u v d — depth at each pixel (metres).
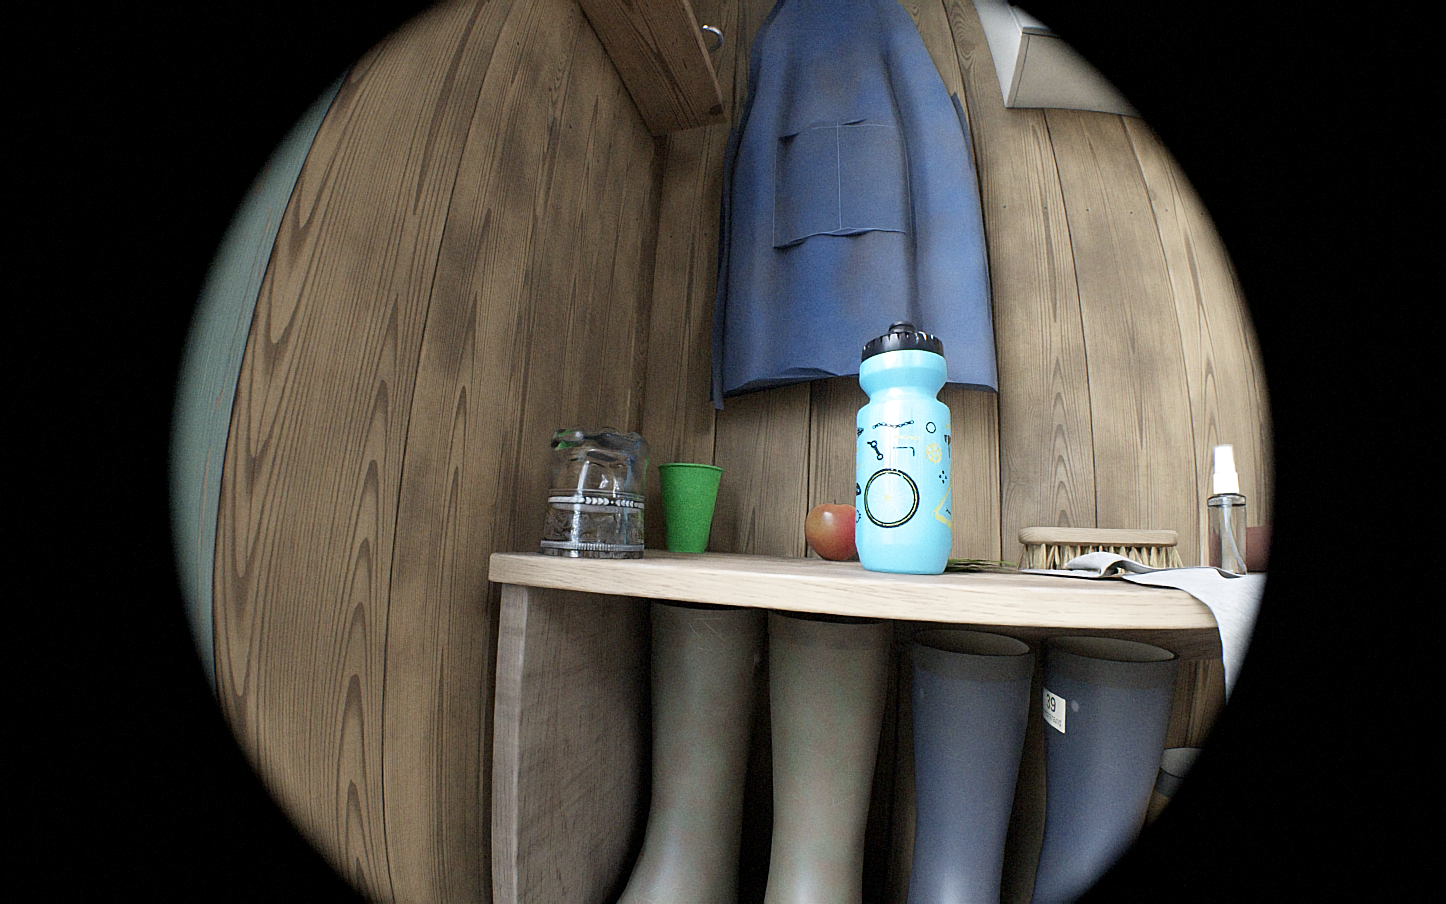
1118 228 0.559
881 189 0.594
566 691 0.392
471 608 0.392
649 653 0.554
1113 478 0.529
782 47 0.663
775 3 0.759
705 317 0.703
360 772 0.282
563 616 0.389
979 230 0.547
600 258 0.585
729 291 0.648
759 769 0.594
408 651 0.329
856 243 0.606
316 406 0.264
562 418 0.517
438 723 0.352
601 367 0.595
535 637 0.353
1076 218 0.577
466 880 0.362
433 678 0.350
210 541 0.201
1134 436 0.527
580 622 0.413
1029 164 0.603
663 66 0.588
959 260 0.547
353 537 0.290
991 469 0.570
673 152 0.763
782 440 0.646
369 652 0.298
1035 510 0.549
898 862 0.531
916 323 0.579
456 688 0.373
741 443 0.661
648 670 0.552
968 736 0.384
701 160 0.746
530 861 0.334
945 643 0.512
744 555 0.566
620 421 0.645
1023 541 0.473
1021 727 0.386
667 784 0.445
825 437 0.630
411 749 0.325
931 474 0.348
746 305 0.613
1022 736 0.387
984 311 0.529
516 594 0.346
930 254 0.577
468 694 0.385
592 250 0.567
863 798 0.409
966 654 0.392
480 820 0.389
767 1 0.765
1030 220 0.594
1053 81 0.551
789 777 0.416
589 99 0.539
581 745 0.412
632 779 0.509
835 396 0.634
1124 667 0.349
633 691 0.514
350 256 0.279
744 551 0.639
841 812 0.395
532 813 0.341
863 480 0.374
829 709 0.407
